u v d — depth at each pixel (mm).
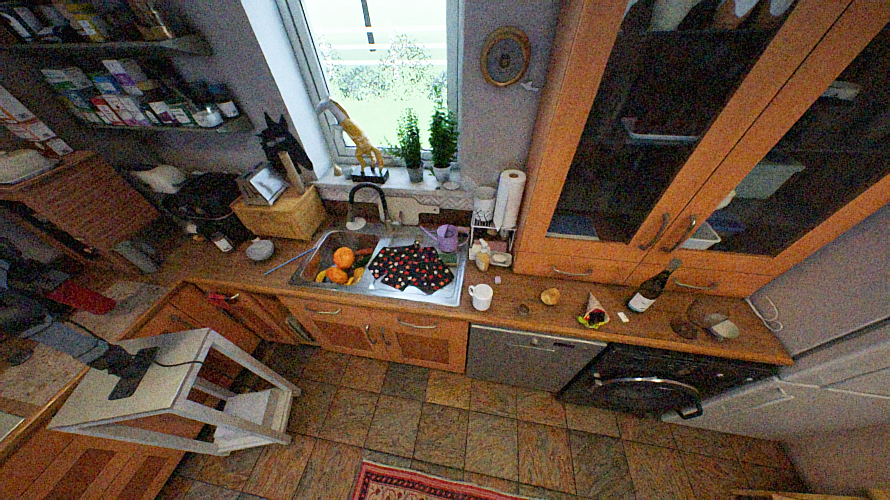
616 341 1045
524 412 1658
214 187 1346
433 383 1796
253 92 1180
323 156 1507
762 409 1202
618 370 1208
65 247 1282
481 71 971
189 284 1384
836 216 809
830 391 986
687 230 899
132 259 1281
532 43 890
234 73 1134
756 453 1479
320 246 1464
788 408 1149
